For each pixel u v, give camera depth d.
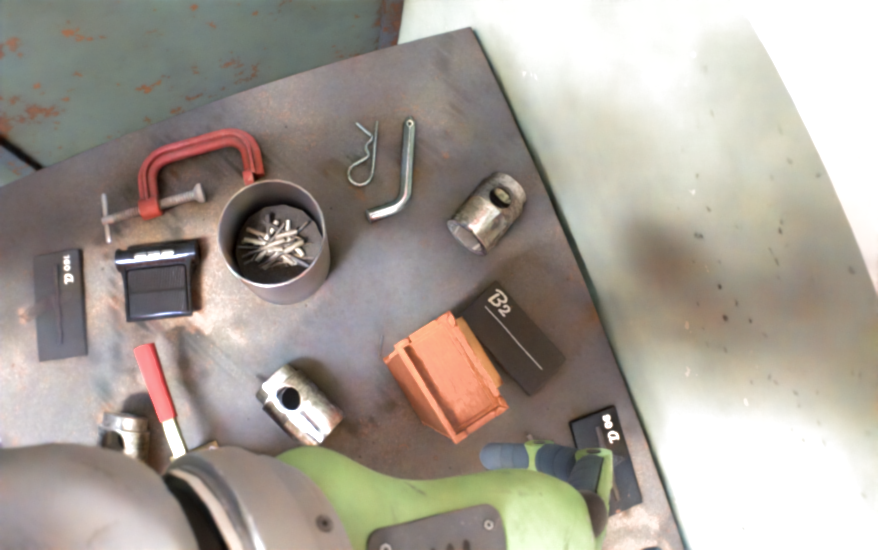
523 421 0.617
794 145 0.325
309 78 0.644
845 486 0.368
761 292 0.404
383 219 0.630
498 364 0.623
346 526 0.131
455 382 0.431
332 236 0.618
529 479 0.166
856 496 0.359
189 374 0.570
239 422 0.570
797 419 0.403
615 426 0.624
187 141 0.595
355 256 0.618
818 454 0.389
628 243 0.571
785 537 0.456
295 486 0.121
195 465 0.120
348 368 0.597
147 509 0.090
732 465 0.511
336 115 0.642
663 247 0.513
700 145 0.414
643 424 0.673
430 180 0.646
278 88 0.636
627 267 0.589
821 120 0.298
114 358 0.559
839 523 0.383
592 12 0.476
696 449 0.569
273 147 0.624
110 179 0.588
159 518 0.091
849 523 0.373
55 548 0.079
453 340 0.435
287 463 0.138
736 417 0.484
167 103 0.973
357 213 0.626
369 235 0.624
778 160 0.343
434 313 0.621
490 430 0.610
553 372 0.623
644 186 0.508
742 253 0.411
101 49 0.752
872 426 0.330
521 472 0.169
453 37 0.683
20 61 0.690
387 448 0.590
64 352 0.543
